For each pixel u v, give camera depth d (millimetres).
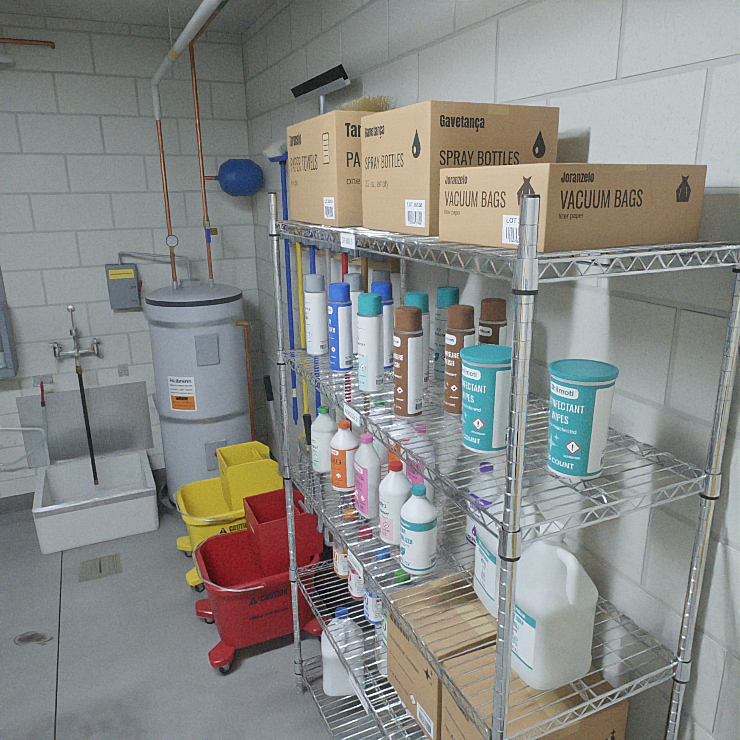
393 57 1999
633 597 1345
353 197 1479
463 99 1679
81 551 3300
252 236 3904
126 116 3447
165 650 2584
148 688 2388
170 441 3547
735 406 1068
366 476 1700
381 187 1320
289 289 3121
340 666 2115
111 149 3455
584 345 1382
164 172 3287
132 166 3521
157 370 3464
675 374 1172
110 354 3727
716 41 1016
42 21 3179
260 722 2231
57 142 3340
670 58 1096
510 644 975
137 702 2324
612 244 930
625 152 1211
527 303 818
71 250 3499
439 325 1595
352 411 1439
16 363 3452
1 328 3262
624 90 1195
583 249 905
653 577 1286
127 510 3394
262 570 2483
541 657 1119
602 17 1220
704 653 1195
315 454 2009
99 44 3307
